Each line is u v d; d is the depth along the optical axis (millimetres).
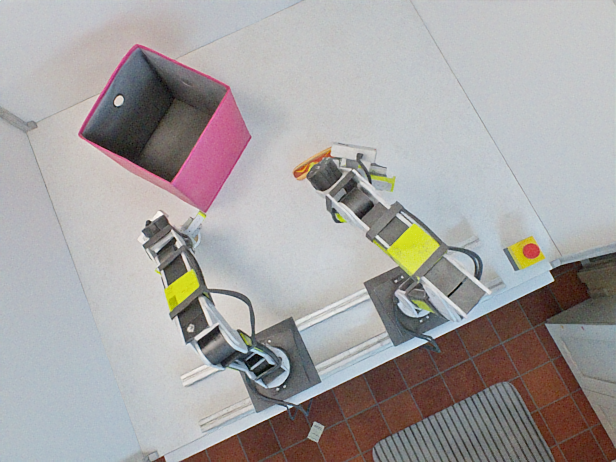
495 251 1226
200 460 1980
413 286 970
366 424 1967
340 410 1984
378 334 1202
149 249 958
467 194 1260
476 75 1215
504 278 1212
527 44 968
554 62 915
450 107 1309
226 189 1304
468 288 725
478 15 1087
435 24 1300
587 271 1939
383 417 1969
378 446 1943
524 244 1172
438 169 1277
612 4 732
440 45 1328
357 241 1254
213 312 782
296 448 1966
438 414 1953
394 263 1237
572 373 1955
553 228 1192
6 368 861
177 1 1191
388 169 1286
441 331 1200
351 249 1251
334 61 1357
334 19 1383
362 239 1254
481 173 1268
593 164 940
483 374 1976
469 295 721
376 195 805
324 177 840
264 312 1233
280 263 1255
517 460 1901
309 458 1955
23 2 1005
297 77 1355
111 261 1285
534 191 1199
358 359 1196
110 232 1301
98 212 1314
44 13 1053
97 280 1277
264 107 1343
